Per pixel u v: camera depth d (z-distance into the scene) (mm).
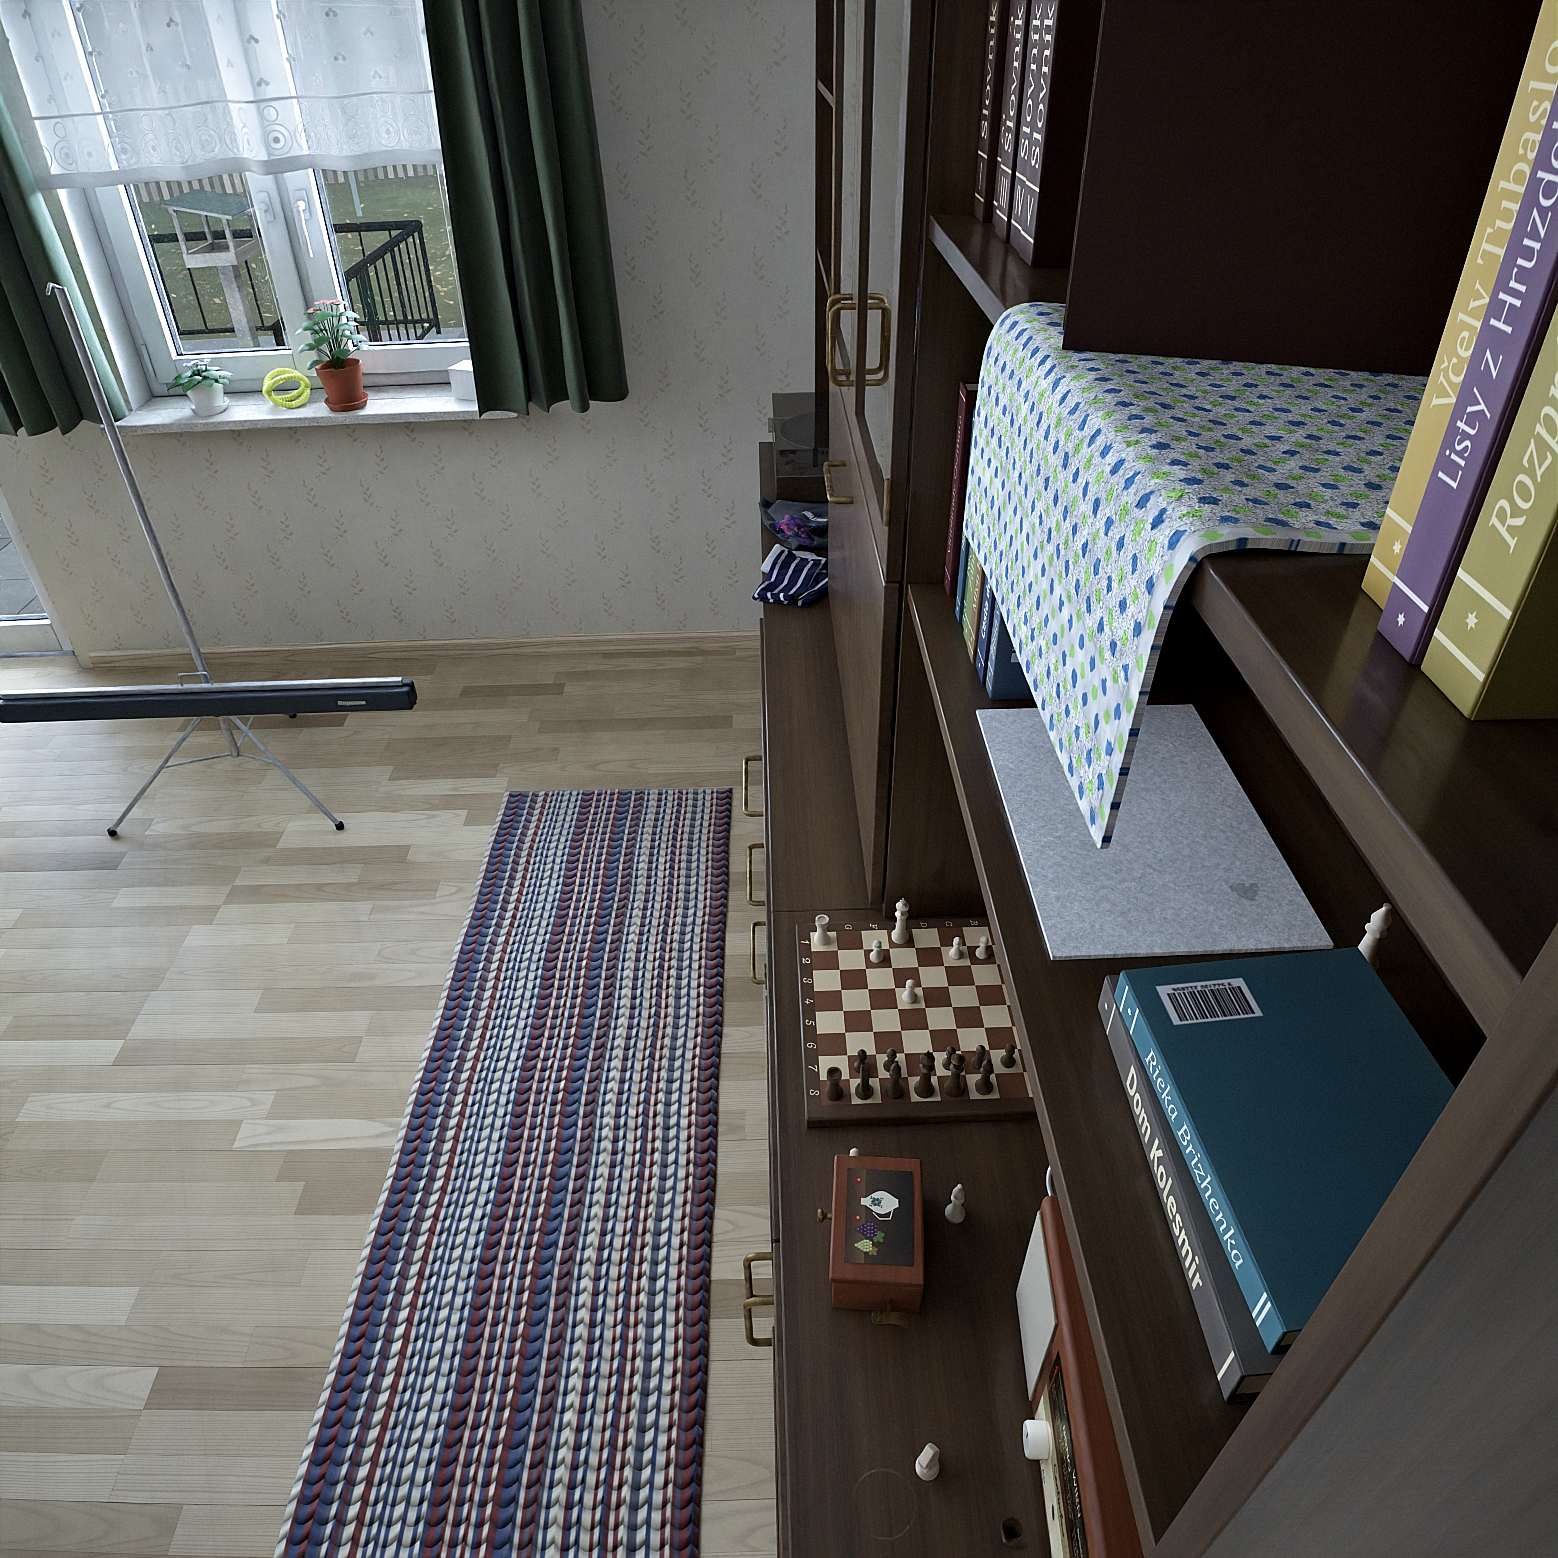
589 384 2823
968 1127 1170
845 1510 869
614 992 2315
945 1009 1283
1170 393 494
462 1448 1581
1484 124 452
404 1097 2104
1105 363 528
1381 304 505
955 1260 1047
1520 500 260
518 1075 2141
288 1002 2301
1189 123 479
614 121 2561
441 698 3268
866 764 1401
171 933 2471
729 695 3260
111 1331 1720
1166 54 465
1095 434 466
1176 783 840
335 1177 1960
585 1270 1812
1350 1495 338
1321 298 510
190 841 2738
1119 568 419
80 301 2644
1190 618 1062
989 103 825
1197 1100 547
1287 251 501
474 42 2292
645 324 2862
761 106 2552
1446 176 467
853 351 1413
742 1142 2018
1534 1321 262
